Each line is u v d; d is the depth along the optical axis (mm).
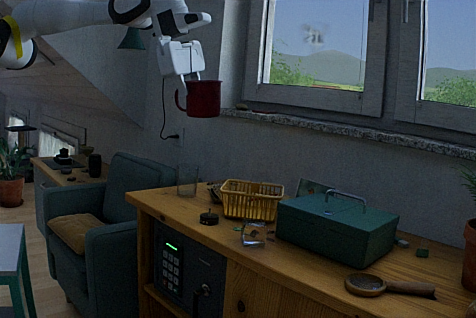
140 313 1285
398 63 1119
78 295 1392
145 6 777
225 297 897
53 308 1621
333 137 1175
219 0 1509
